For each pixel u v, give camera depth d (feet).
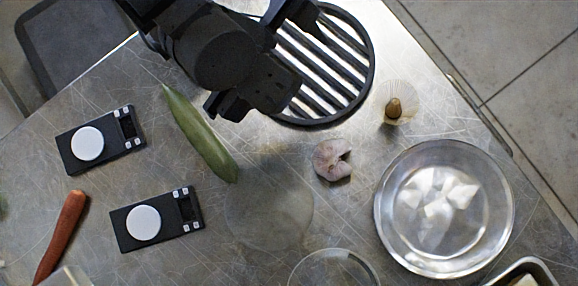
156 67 3.495
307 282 3.308
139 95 3.483
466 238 3.277
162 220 3.348
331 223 3.336
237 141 3.418
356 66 3.425
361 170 3.359
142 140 3.405
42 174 3.467
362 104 3.399
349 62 3.430
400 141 3.363
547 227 3.260
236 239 3.358
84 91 3.507
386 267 3.291
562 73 6.234
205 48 2.077
